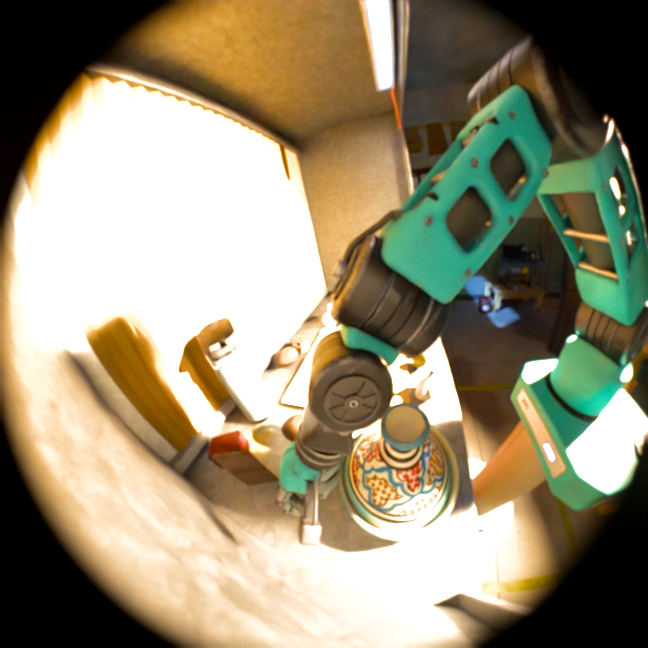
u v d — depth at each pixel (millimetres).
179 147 255
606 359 111
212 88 266
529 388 246
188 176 293
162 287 282
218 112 315
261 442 345
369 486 183
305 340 617
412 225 93
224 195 409
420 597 85
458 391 1192
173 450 271
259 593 51
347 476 224
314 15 137
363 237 129
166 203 264
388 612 60
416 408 173
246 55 205
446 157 107
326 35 193
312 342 676
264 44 189
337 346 141
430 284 106
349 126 644
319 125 631
